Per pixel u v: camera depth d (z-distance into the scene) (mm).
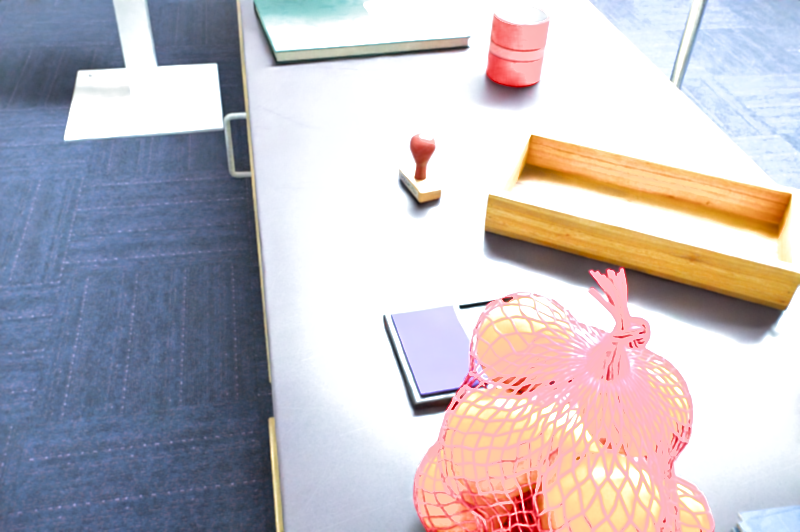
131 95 2788
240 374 1830
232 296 2044
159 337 1913
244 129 2736
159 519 1522
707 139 1004
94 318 1954
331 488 563
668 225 828
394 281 750
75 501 1544
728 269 734
